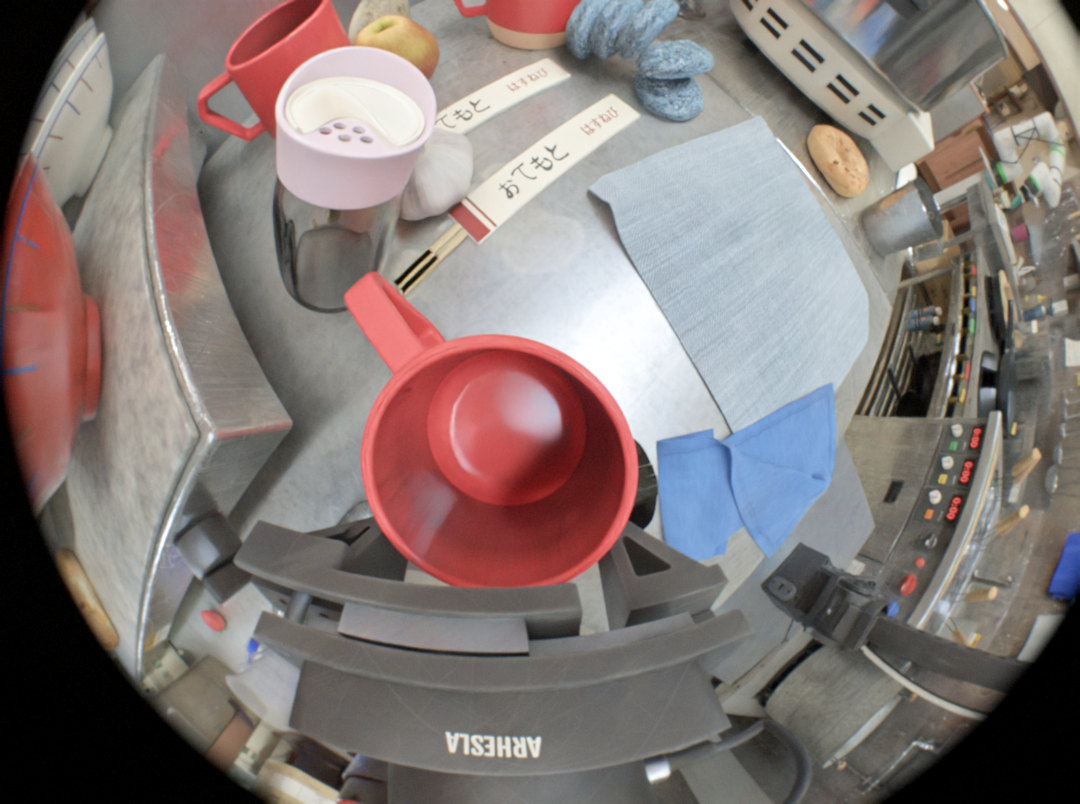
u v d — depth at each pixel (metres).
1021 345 0.488
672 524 0.173
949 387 0.618
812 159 0.264
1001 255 0.612
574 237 0.203
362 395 0.165
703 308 0.207
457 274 0.187
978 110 0.751
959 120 0.955
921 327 1.031
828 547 0.369
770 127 0.259
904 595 0.307
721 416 0.198
